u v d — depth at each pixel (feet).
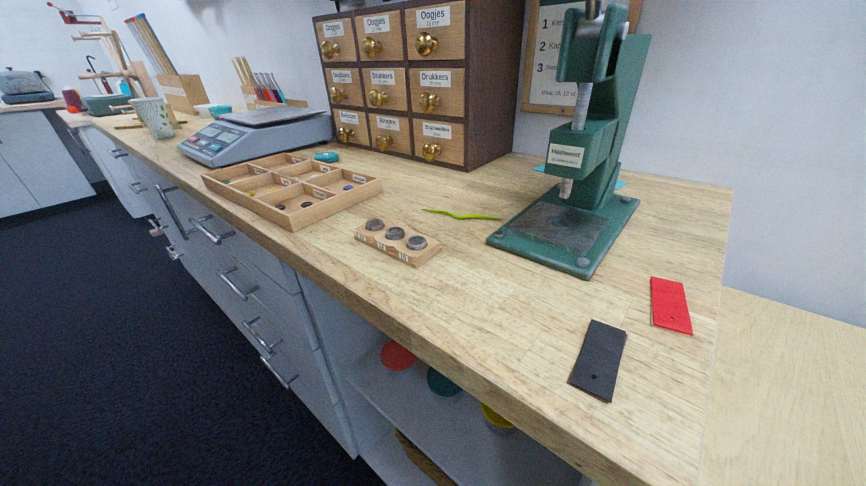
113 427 3.669
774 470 0.960
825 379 1.203
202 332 4.889
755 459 0.986
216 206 1.743
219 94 5.359
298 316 2.008
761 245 1.623
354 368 2.392
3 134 7.843
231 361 4.399
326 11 2.902
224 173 1.937
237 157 2.193
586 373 0.719
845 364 1.253
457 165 1.961
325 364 2.293
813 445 1.013
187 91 4.210
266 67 4.002
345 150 2.493
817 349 1.317
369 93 2.184
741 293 1.620
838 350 1.309
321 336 2.102
